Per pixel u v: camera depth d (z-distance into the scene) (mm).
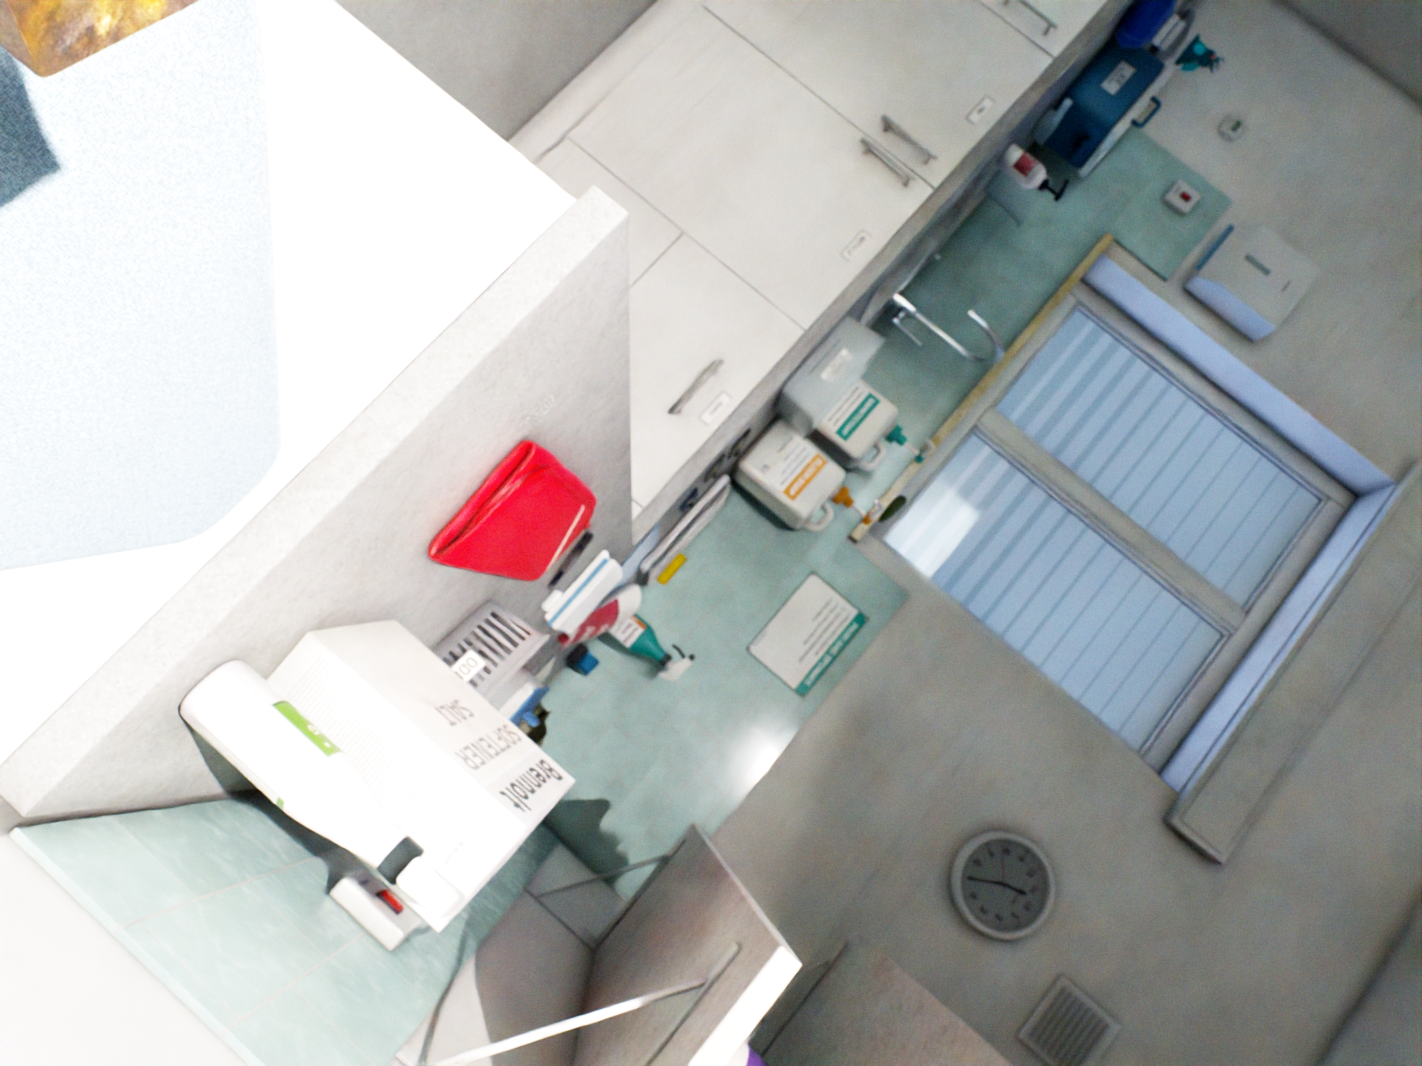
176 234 462
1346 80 3339
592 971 1601
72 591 716
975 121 2479
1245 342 3107
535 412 974
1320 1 3298
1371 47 3301
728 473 2702
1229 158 3244
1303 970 2717
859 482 2917
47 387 464
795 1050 1639
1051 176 3177
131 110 396
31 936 603
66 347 456
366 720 874
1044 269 3105
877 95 2477
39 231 400
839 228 2392
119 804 807
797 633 2808
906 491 3107
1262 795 2765
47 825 713
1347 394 3093
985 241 3112
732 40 2482
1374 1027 2602
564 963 1544
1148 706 3042
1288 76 3326
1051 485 3145
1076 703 3012
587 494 1318
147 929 695
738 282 2345
